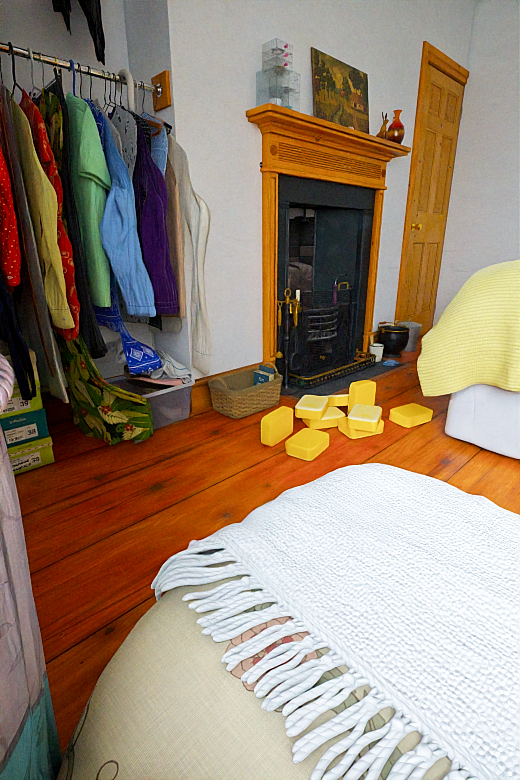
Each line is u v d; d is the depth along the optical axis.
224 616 0.425
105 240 1.422
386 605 0.439
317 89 2.139
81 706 0.756
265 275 2.203
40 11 1.565
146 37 1.692
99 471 1.545
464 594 0.450
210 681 0.372
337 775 0.299
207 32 1.692
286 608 0.435
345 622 0.421
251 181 2.024
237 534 0.530
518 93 3.028
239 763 0.314
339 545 0.519
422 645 0.397
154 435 1.836
